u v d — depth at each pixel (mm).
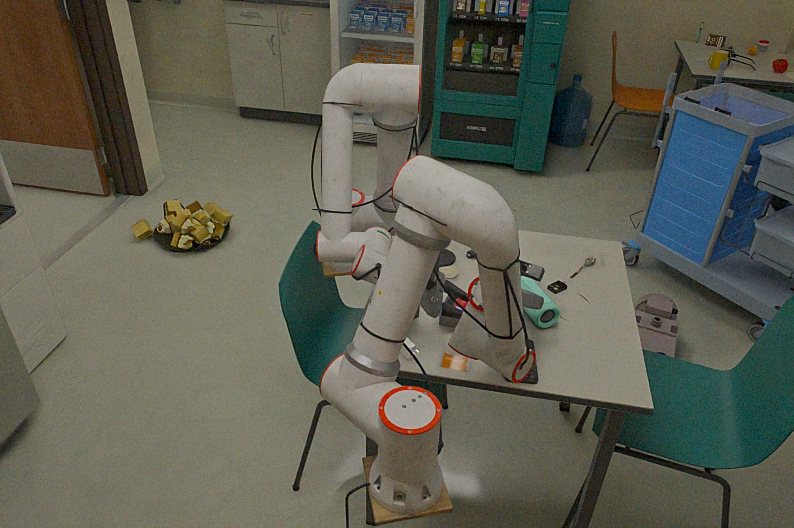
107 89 3411
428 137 4619
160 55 4828
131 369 2570
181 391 2477
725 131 2646
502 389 1530
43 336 2562
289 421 2366
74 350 2654
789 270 2598
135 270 3141
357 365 1205
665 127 4477
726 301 3062
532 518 2058
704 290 3132
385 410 1153
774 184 2546
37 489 2099
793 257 2566
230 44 4475
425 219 1125
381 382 1213
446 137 4162
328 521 2029
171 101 5023
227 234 3442
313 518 2036
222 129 4636
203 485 2127
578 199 3887
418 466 1165
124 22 3405
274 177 4021
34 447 2239
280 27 4335
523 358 1316
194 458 2217
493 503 2100
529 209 3765
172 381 2520
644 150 4528
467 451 2273
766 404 1728
